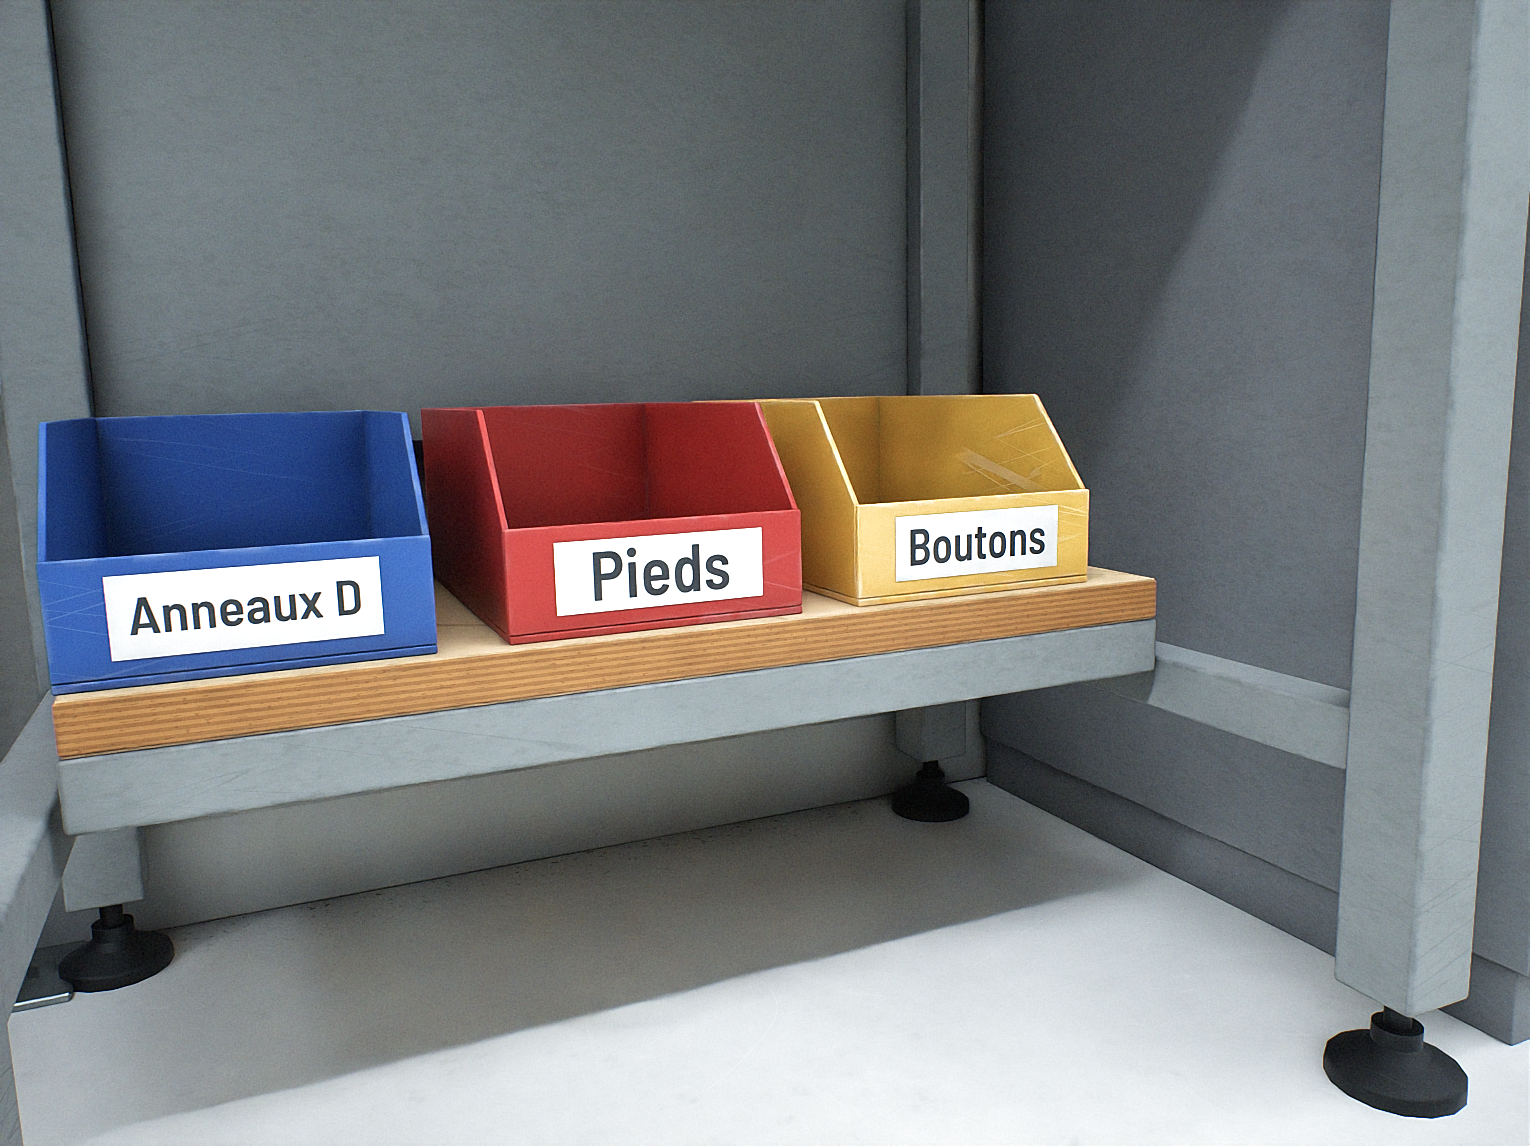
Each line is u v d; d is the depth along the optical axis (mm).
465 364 713
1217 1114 518
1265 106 645
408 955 684
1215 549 705
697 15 743
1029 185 838
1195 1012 602
